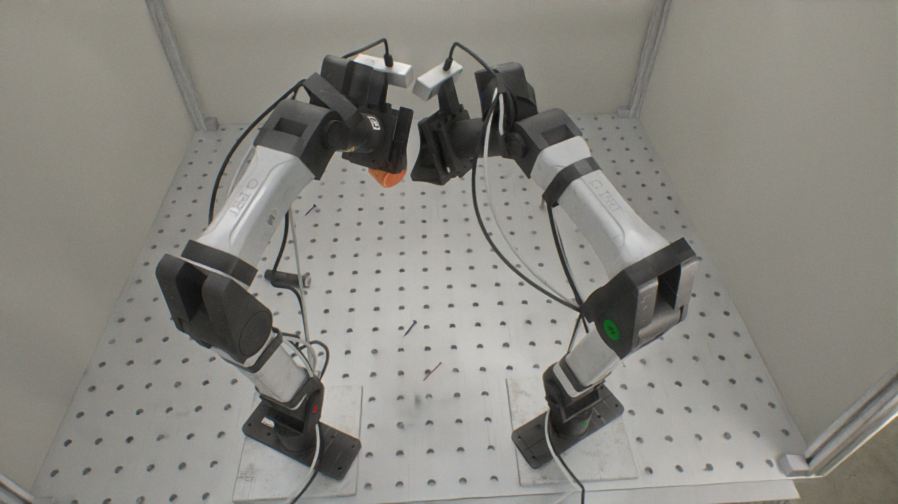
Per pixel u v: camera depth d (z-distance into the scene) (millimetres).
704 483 908
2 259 855
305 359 791
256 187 629
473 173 687
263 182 632
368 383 1032
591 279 1214
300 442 893
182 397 1010
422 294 1179
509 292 1184
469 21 1438
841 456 862
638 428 973
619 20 1460
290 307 1153
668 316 651
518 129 694
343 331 1112
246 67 1492
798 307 960
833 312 876
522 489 900
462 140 795
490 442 954
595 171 666
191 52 1453
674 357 1074
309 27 1425
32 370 909
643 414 991
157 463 927
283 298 1170
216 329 612
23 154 908
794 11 940
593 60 1537
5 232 863
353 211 1357
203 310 633
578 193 651
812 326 926
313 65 1499
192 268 607
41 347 932
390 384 1031
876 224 785
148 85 1328
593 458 925
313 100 723
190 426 972
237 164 1483
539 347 1088
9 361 861
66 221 1009
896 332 758
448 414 990
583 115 1653
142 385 1027
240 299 601
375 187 1420
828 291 886
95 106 1111
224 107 1573
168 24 1387
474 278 1210
